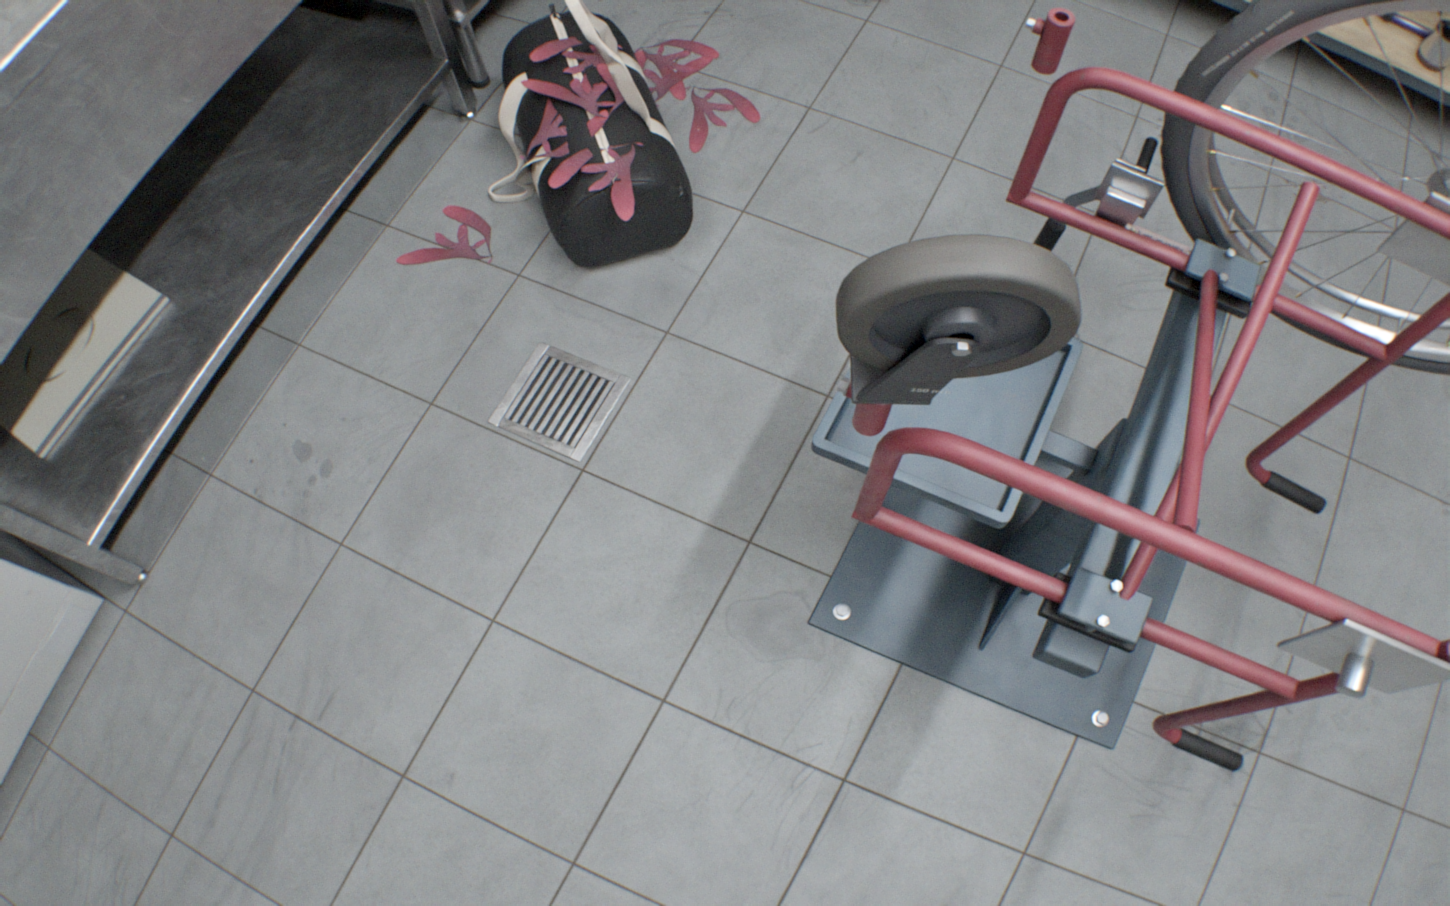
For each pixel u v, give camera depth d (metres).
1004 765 1.492
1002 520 1.067
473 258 1.835
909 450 0.750
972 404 1.143
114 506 1.464
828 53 2.008
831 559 1.619
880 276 0.543
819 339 1.762
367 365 1.762
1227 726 1.500
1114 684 1.521
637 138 1.653
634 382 1.739
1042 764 1.491
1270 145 0.832
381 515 1.658
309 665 1.566
